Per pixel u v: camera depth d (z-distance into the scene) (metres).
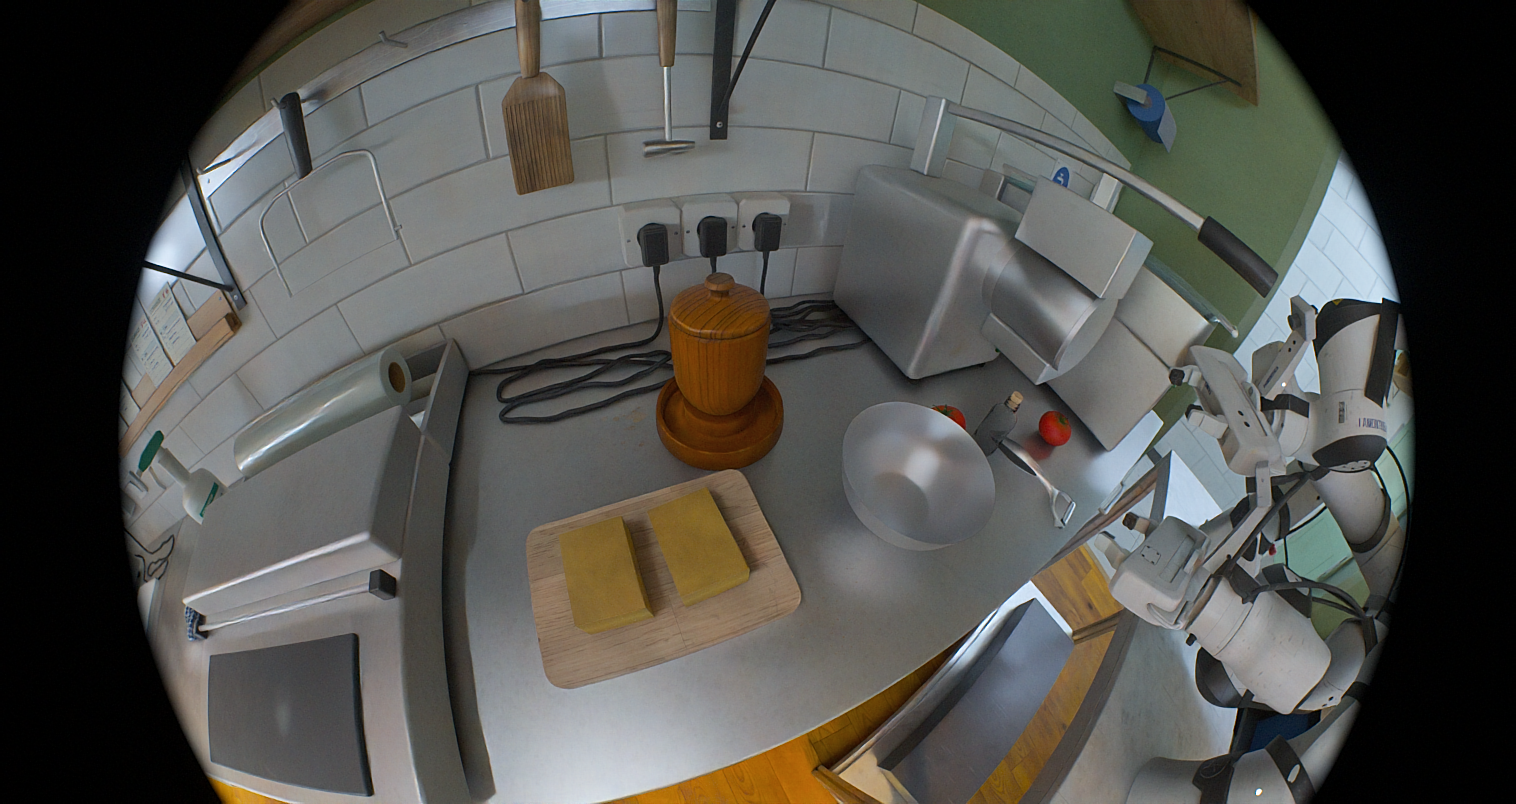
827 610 0.317
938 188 0.376
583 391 0.462
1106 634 1.078
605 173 0.369
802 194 0.503
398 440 0.250
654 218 0.412
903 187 0.387
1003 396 0.543
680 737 0.236
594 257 0.451
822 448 0.436
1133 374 0.395
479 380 0.462
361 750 0.105
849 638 0.301
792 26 0.286
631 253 0.435
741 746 0.236
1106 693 0.272
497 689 0.230
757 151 0.424
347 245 0.232
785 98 0.371
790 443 0.437
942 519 0.369
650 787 0.205
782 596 0.305
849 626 0.308
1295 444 0.126
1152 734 0.214
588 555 0.274
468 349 0.446
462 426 0.405
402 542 0.224
